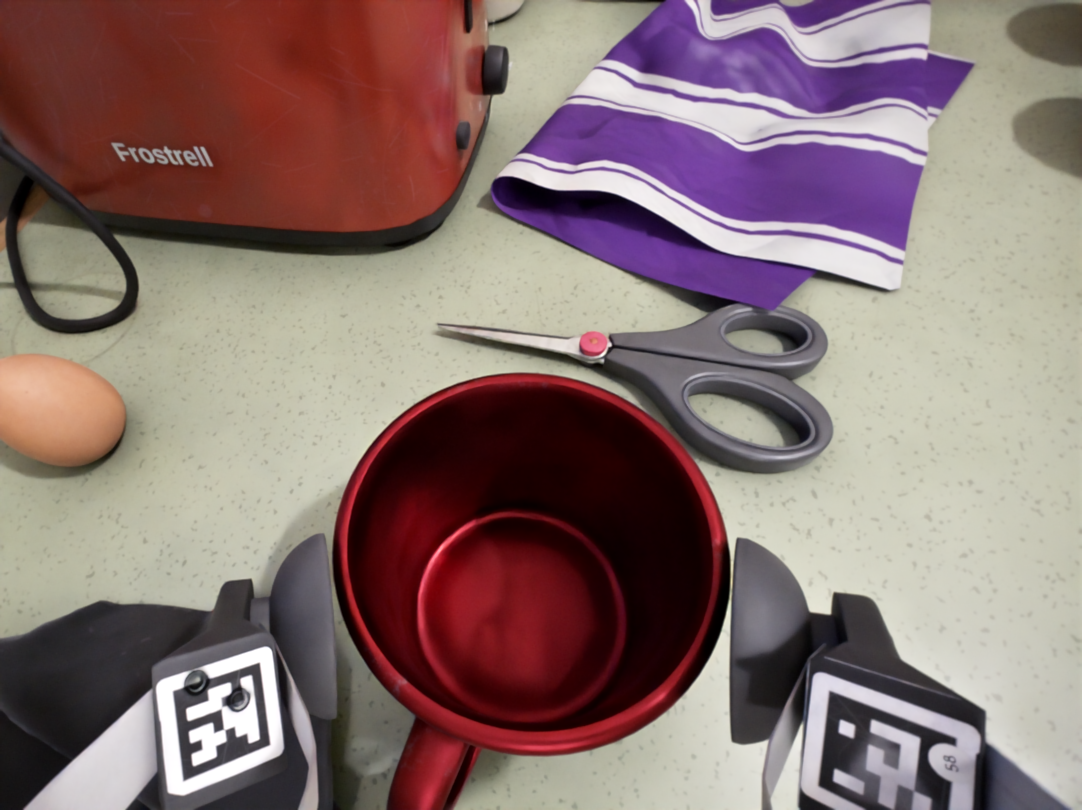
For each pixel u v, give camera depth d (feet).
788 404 0.699
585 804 0.540
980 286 0.790
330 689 0.363
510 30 1.336
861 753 0.258
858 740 0.259
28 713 0.579
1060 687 0.540
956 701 0.236
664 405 0.731
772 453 0.663
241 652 0.310
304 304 0.945
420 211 0.924
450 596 0.648
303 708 0.286
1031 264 0.799
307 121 0.784
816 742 0.271
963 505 0.639
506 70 1.016
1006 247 0.820
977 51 1.066
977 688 0.548
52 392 0.709
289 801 0.489
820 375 0.750
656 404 0.751
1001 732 0.528
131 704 0.598
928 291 0.797
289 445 0.801
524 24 1.343
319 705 0.371
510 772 0.561
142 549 0.744
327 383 0.851
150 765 0.286
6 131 0.974
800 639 0.330
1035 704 0.535
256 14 0.679
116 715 0.590
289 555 0.415
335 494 0.750
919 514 0.640
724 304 0.832
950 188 0.894
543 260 0.927
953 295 0.788
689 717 0.566
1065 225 0.827
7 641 0.627
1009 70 1.026
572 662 0.595
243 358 0.899
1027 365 0.719
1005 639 0.566
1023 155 0.911
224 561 0.720
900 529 0.634
